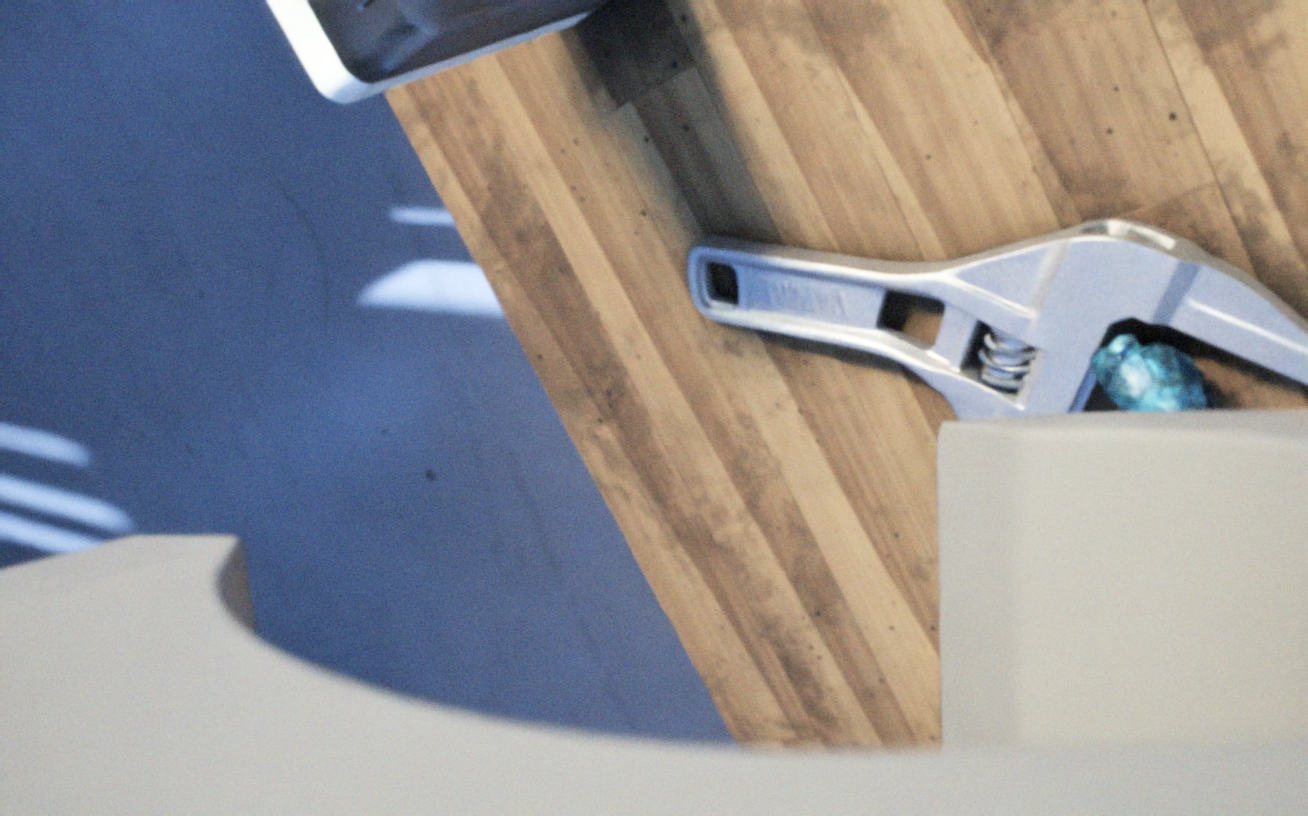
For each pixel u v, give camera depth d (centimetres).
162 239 203.5
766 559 47.7
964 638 10.7
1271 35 31.1
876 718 48.3
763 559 47.8
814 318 40.7
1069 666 8.5
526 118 44.6
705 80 40.1
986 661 10.0
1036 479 8.5
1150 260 33.4
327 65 32.0
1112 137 34.2
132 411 231.4
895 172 38.0
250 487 221.7
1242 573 7.0
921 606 44.8
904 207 38.4
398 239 174.6
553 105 43.7
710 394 45.6
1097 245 34.0
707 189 41.9
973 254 37.9
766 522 46.9
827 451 44.0
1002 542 9.2
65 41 194.4
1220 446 7.0
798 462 44.9
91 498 254.4
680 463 47.9
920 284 37.6
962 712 11.0
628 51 41.1
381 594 214.7
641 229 44.0
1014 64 34.8
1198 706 7.4
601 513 177.1
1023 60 34.6
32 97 205.3
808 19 37.4
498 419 179.8
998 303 36.4
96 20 188.3
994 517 9.4
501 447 182.1
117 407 233.6
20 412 254.4
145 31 183.5
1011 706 9.3
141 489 242.2
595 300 46.6
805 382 43.2
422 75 35.0
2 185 221.4
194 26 177.5
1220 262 33.4
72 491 257.4
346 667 231.0
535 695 204.0
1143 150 33.9
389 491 200.8
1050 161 35.4
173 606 5.3
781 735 51.5
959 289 36.9
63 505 262.1
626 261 45.0
